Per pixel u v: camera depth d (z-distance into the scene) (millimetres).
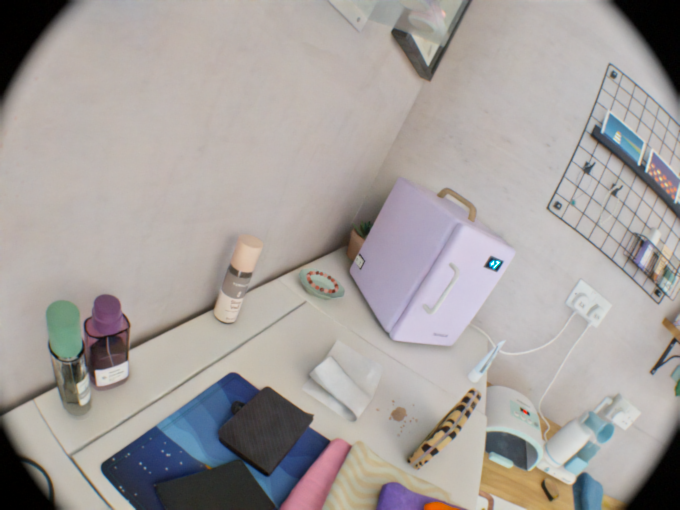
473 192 843
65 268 231
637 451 723
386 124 767
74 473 182
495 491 530
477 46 736
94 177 220
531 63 689
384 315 665
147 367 344
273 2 264
